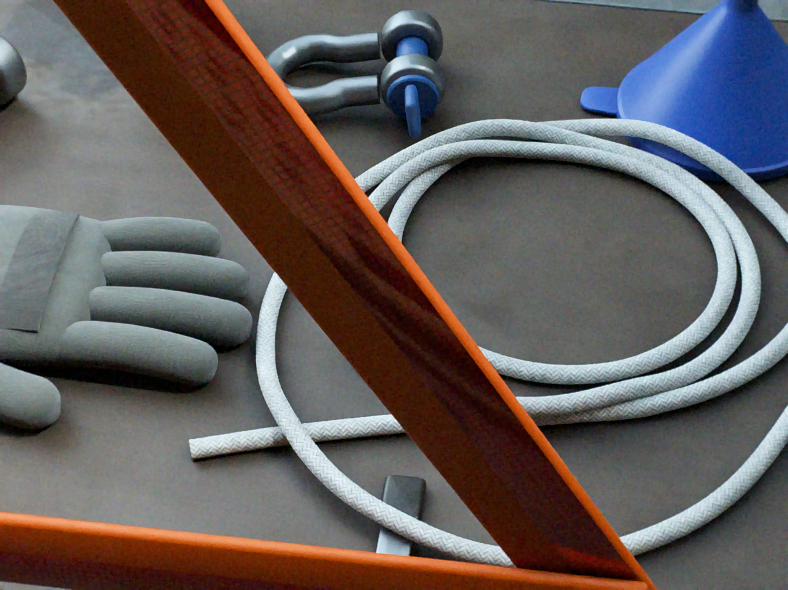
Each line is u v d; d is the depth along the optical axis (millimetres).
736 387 692
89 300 713
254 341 724
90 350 693
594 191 798
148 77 431
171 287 728
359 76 874
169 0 411
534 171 811
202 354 692
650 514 647
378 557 565
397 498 647
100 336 694
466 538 639
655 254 763
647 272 754
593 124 819
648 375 704
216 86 429
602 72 874
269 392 680
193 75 427
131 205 796
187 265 728
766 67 791
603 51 888
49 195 803
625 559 552
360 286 475
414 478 655
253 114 434
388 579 570
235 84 427
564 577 558
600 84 865
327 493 658
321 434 672
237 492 659
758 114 792
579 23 909
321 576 575
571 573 562
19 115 853
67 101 862
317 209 456
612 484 659
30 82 875
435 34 856
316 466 649
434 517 647
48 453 676
